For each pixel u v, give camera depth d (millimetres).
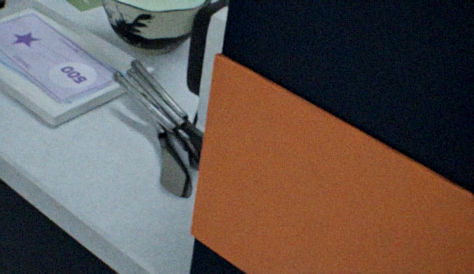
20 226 690
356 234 396
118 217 579
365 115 368
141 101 663
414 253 376
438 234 362
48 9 796
